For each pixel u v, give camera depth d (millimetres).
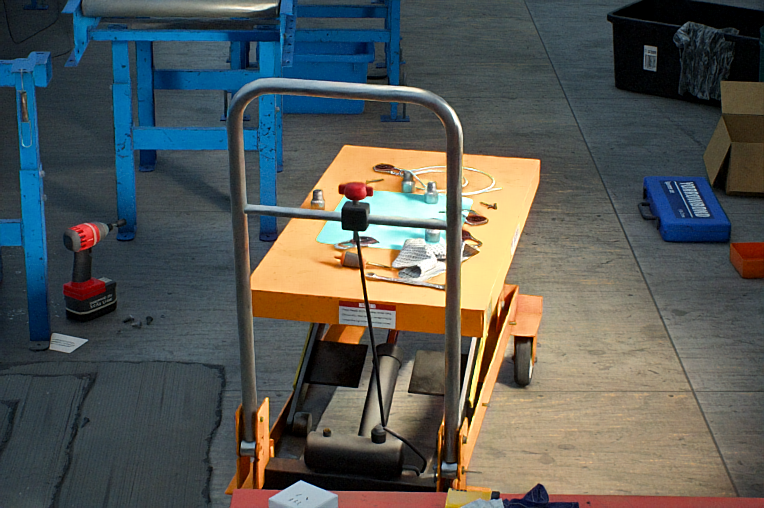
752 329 4412
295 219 3580
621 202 5281
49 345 4258
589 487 3644
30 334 4273
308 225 3549
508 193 3745
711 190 5223
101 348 4254
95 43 6934
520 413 3958
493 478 3675
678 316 4483
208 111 6098
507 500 2193
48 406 3945
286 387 4067
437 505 2297
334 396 4026
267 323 4407
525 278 4708
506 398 4028
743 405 4011
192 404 3971
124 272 4710
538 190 5373
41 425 3858
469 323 3174
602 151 5740
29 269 4212
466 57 6812
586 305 4542
